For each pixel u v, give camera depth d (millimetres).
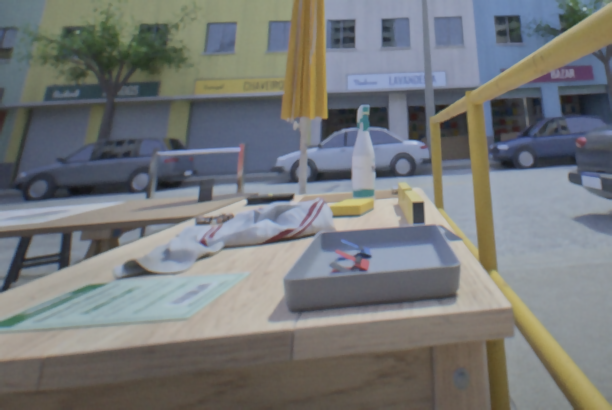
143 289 504
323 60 2064
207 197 1462
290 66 2014
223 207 1327
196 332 378
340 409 392
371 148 1185
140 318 414
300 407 389
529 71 683
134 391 383
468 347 403
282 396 391
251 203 1256
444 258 531
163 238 821
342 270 470
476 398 391
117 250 740
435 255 570
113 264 643
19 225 1155
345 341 375
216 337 368
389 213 977
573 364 590
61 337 388
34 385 348
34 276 3554
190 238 652
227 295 470
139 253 705
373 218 920
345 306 417
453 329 385
